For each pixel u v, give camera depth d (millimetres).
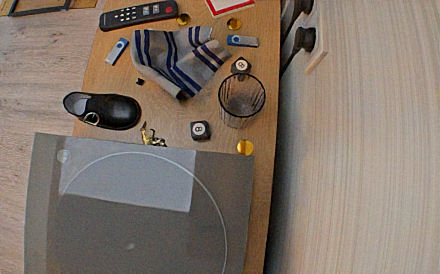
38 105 974
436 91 126
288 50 546
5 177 924
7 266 862
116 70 452
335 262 232
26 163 935
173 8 456
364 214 197
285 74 562
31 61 1006
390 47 176
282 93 580
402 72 161
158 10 453
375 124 196
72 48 1015
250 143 427
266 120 440
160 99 444
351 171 231
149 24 467
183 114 440
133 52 388
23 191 917
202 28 423
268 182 424
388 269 149
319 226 289
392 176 166
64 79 992
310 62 360
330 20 306
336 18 287
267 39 464
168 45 429
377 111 194
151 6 457
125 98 419
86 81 448
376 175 187
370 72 208
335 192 260
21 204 908
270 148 433
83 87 447
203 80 444
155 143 425
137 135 434
